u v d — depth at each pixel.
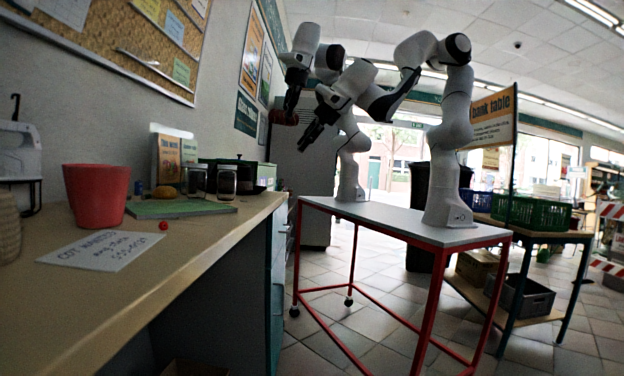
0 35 0.242
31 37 0.308
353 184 1.450
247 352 0.847
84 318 0.122
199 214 0.503
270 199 0.870
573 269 2.627
